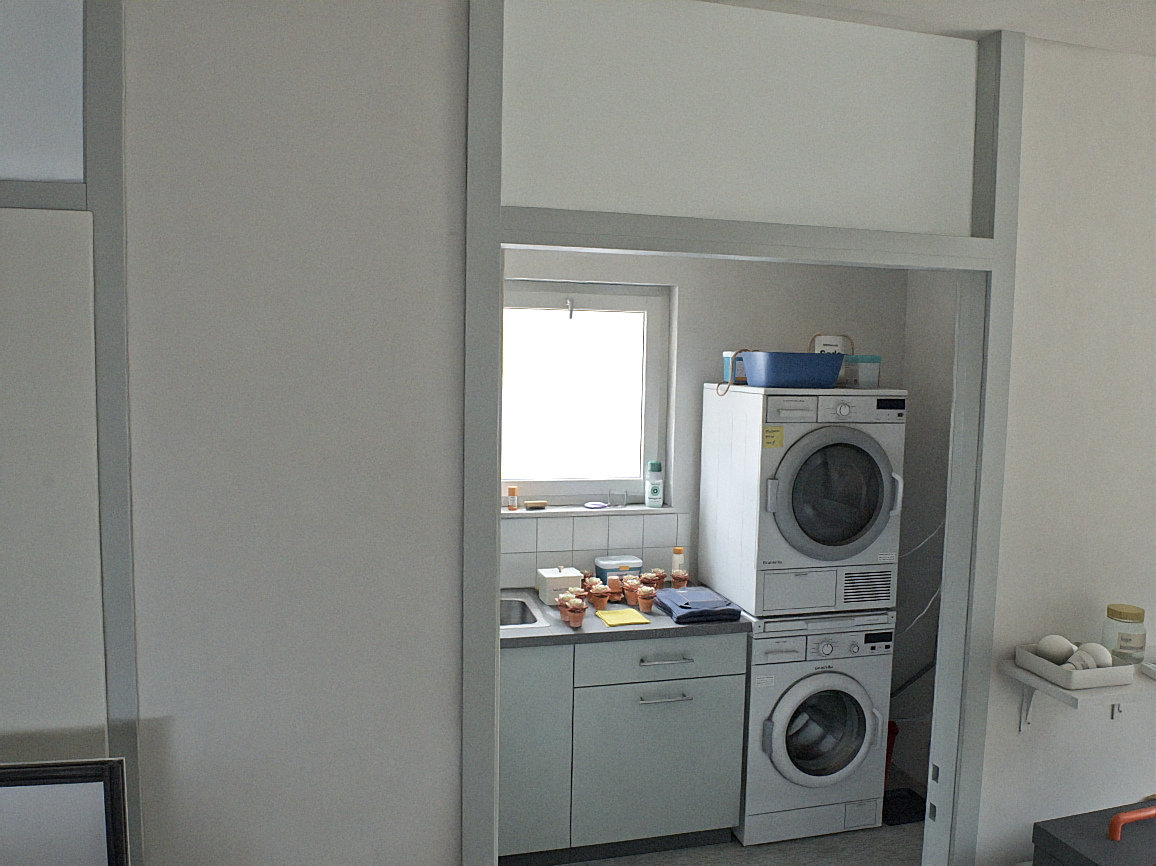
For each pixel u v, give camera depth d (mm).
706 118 1410
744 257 1399
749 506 3255
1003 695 1598
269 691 1268
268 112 1200
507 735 3011
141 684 1222
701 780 3213
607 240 1324
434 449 1298
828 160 1470
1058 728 1639
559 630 3048
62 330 1135
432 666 1325
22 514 1141
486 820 1355
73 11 1140
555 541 3611
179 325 1195
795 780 3271
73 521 1158
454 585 1323
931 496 3771
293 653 1272
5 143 1134
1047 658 1518
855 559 3300
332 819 1307
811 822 3358
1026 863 1641
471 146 1261
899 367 3955
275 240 1217
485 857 1360
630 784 3143
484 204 1273
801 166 1458
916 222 1522
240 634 1251
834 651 3308
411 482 1293
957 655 1583
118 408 1174
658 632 3094
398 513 1293
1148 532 1653
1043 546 1591
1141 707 1688
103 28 1128
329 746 1296
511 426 3632
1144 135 1572
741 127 1426
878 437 3280
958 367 1591
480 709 1337
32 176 1146
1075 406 1583
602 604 3293
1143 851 1422
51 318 1130
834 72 1459
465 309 1280
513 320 3596
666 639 3128
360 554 1284
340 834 1312
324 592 1275
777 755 3242
